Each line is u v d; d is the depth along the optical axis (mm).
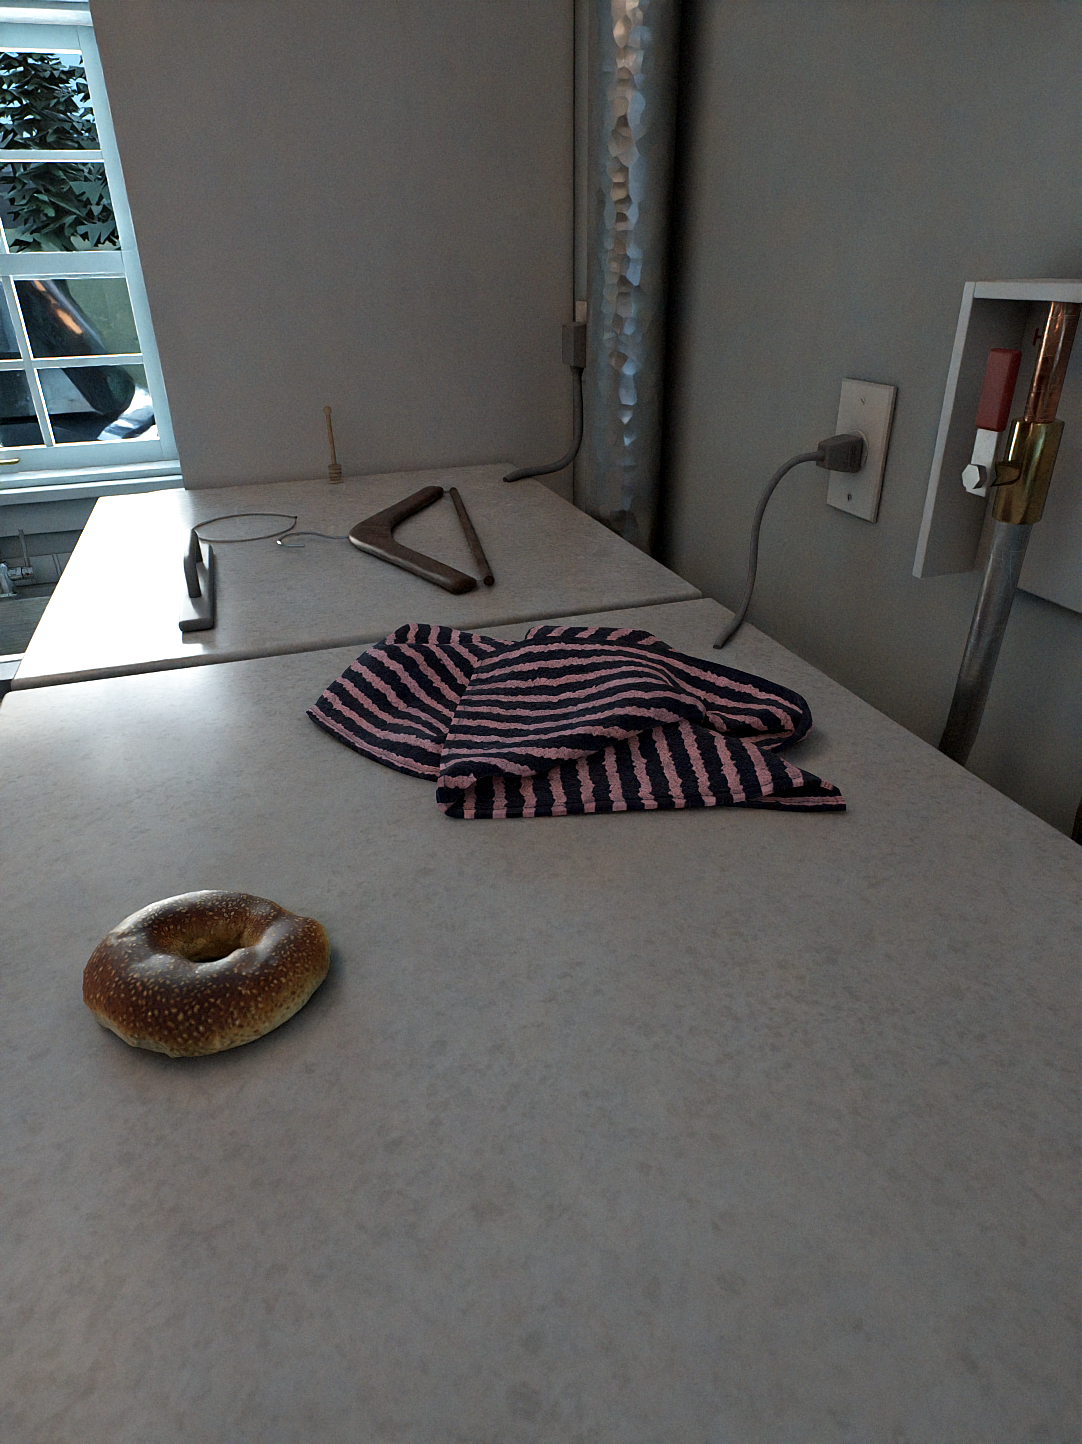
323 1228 314
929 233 687
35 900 480
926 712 775
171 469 2241
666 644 702
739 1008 401
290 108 1179
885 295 743
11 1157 341
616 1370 272
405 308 1326
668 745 582
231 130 1170
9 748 632
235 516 1193
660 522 1224
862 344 779
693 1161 334
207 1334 284
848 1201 318
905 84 686
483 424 1434
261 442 1346
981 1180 324
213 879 493
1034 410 558
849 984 412
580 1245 306
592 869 493
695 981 416
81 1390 270
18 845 526
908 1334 279
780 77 828
